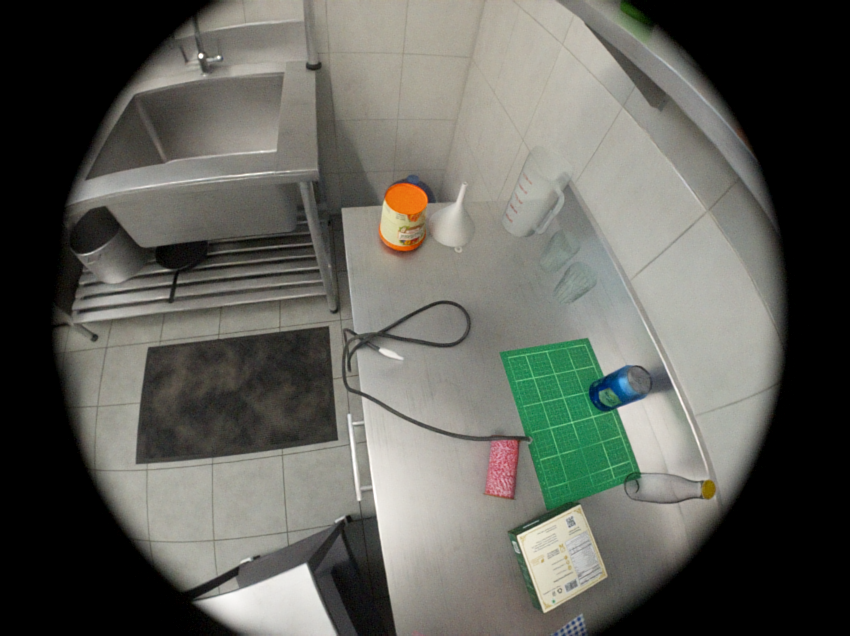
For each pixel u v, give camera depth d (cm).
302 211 168.6
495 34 105.6
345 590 94.1
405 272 73.0
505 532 50.8
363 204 191.2
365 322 65.8
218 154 131.3
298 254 155.0
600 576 45.3
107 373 133.9
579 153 77.0
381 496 51.4
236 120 120.8
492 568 47.9
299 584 48.4
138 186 75.9
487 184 130.8
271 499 122.0
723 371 48.1
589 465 57.3
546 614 44.9
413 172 177.6
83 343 137.9
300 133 92.2
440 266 75.0
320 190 167.8
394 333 65.5
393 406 58.6
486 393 61.9
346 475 130.3
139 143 105.8
